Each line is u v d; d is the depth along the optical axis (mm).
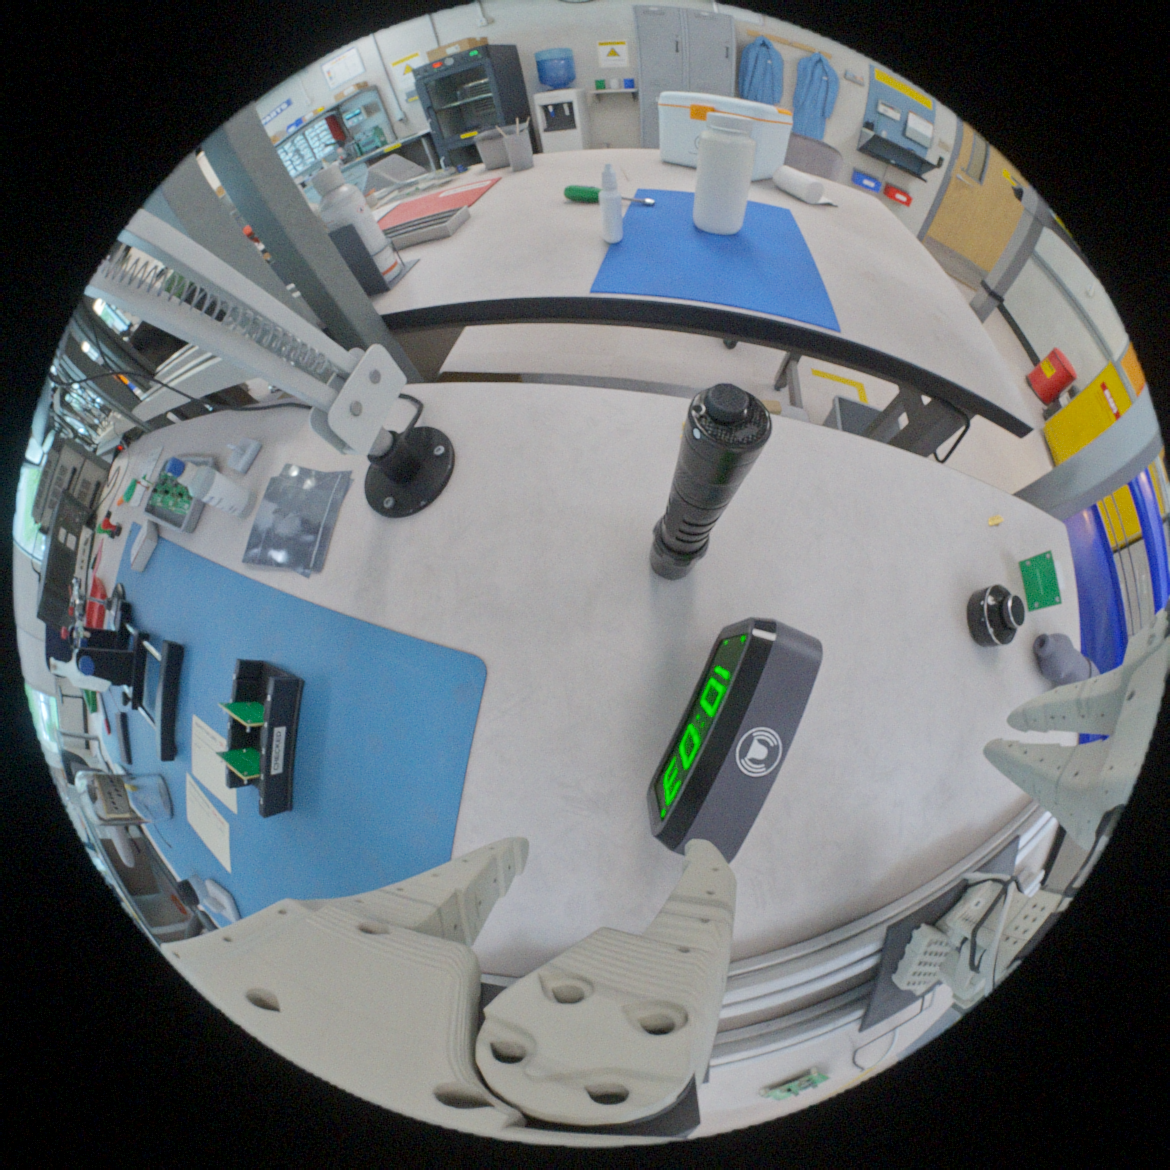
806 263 311
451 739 198
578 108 1131
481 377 897
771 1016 112
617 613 214
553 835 179
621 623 212
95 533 399
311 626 229
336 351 154
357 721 206
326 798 190
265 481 286
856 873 147
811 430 240
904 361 260
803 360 1255
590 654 209
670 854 169
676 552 173
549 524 235
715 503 116
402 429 277
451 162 1438
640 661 205
